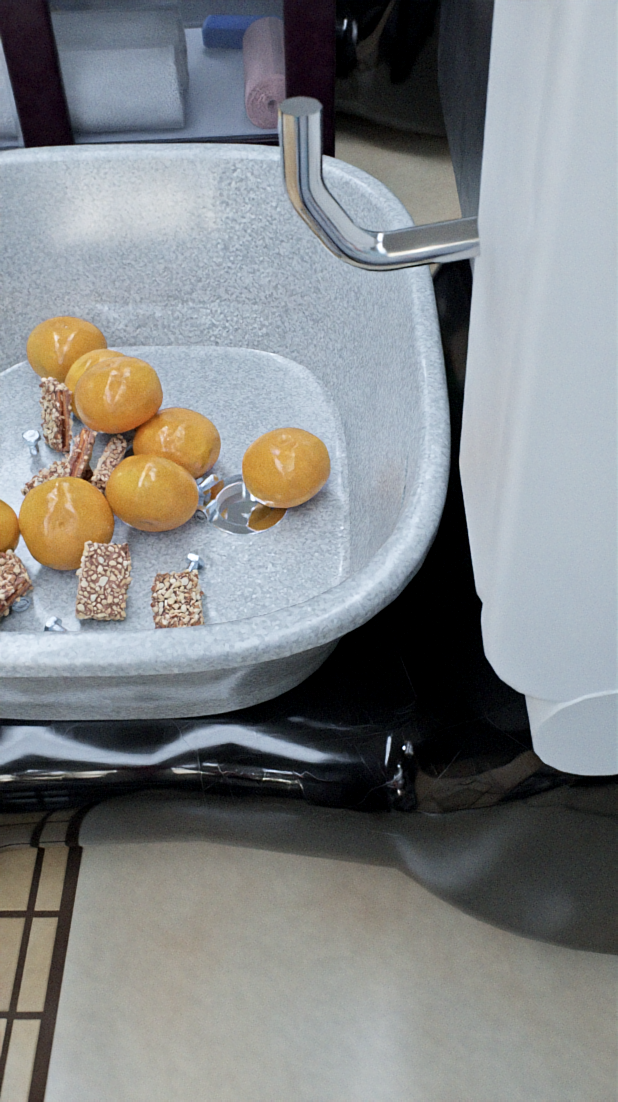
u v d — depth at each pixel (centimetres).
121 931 80.3
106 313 92.1
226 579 75.7
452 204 148.8
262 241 88.1
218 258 89.5
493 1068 73.4
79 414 78.4
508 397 22.4
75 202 87.0
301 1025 75.5
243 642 52.3
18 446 85.4
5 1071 73.9
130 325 92.6
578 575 25.4
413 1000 76.6
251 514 81.2
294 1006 76.4
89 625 73.1
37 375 91.4
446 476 60.1
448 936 79.6
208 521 79.5
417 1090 72.6
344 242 23.2
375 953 78.9
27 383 90.7
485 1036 74.8
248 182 85.8
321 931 80.0
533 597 26.1
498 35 22.1
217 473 83.0
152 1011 76.3
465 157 62.4
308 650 57.4
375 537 70.5
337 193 83.1
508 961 78.3
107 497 75.5
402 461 66.6
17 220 87.1
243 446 85.0
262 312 91.3
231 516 81.1
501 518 24.4
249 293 90.8
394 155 158.2
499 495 24.2
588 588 25.8
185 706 64.7
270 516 79.6
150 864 83.9
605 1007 76.0
